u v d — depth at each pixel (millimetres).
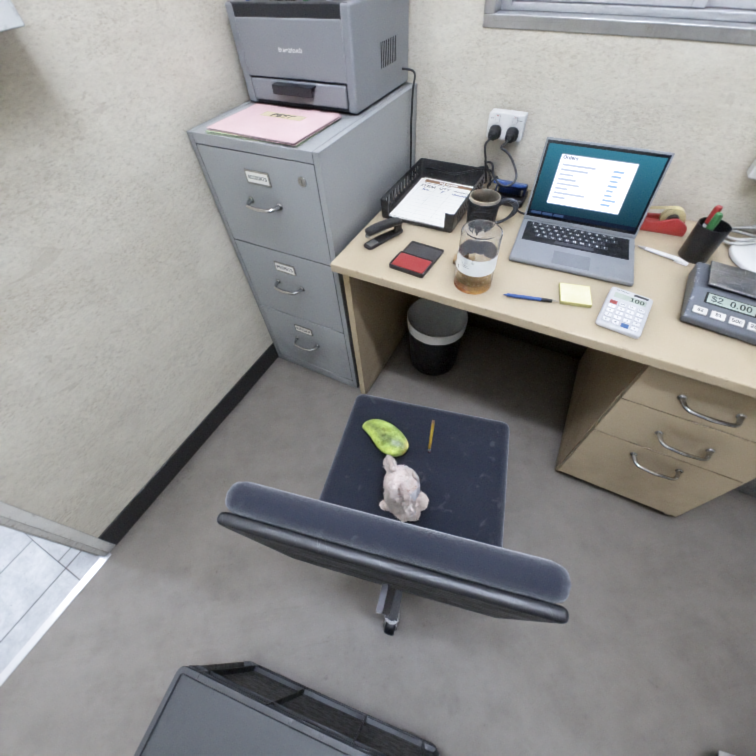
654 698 991
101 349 1029
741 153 975
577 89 1039
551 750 939
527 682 1028
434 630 1114
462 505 873
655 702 986
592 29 934
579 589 1164
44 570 1258
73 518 1122
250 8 942
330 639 1110
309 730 683
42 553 1294
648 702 987
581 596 1151
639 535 1254
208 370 1437
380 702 1015
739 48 843
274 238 1188
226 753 667
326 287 1251
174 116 990
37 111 737
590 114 1067
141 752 667
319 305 1347
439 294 964
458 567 380
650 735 946
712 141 986
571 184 1052
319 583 1206
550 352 1779
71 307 923
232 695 719
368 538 399
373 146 1100
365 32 928
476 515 857
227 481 1439
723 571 1173
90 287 948
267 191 1051
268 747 670
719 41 848
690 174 1060
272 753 665
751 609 1105
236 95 1136
